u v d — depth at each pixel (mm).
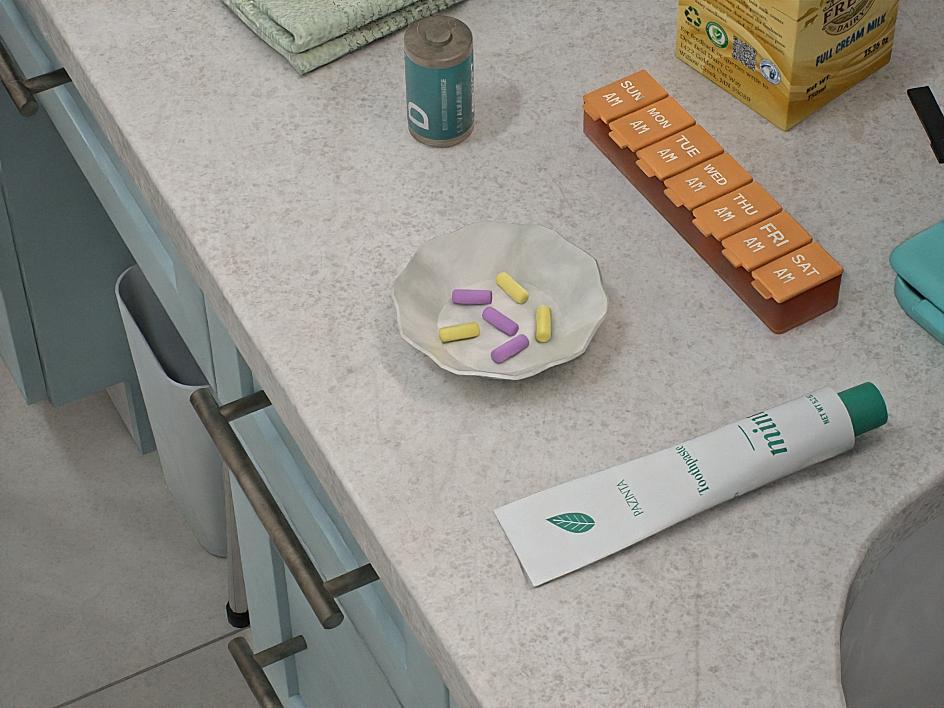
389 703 1277
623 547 1066
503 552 1073
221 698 2063
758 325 1160
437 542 1077
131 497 2208
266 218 1213
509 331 1147
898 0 1249
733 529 1079
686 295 1174
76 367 2119
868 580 1117
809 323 1160
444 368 1113
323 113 1263
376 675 1280
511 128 1253
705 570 1065
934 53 1286
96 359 2125
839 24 1221
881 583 1130
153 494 2210
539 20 1309
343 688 1402
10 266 2018
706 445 1086
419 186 1226
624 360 1147
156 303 2093
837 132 1247
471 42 1208
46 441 2254
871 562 1089
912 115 1255
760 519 1083
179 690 2069
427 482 1100
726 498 1078
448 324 1157
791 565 1066
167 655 2093
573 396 1132
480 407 1129
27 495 2212
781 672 1029
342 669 1386
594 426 1120
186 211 1217
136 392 2178
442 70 1204
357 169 1235
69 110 1491
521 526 1079
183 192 1226
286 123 1259
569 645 1040
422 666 1183
